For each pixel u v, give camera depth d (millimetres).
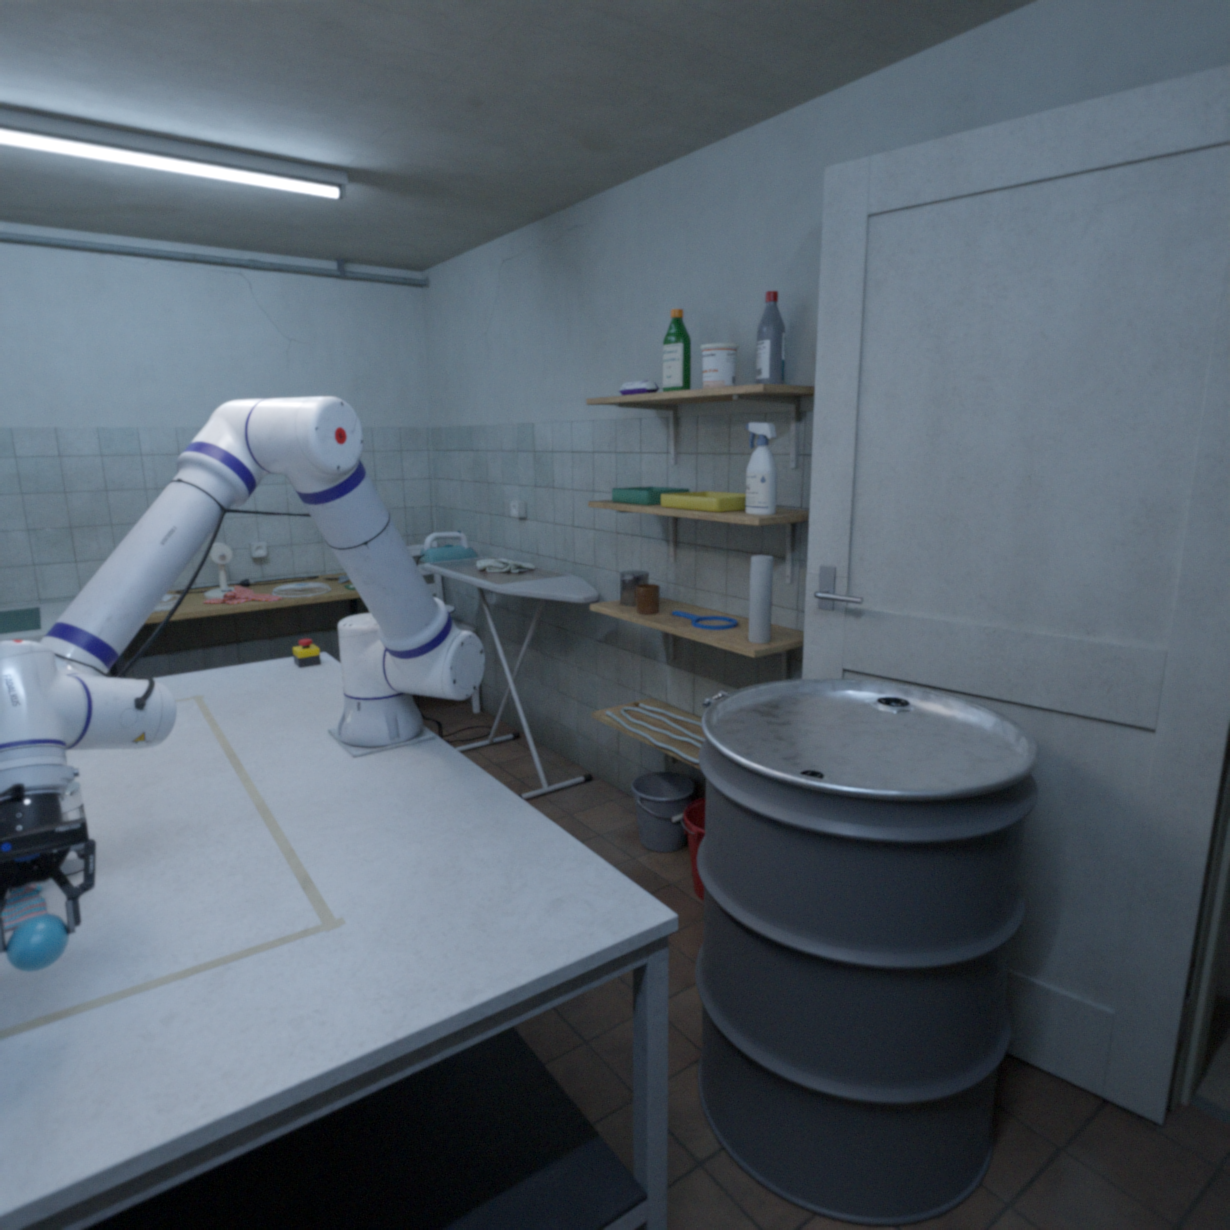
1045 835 1733
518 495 3663
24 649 996
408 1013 997
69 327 3359
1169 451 1472
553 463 3382
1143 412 1489
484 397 3804
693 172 2488
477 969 1079
